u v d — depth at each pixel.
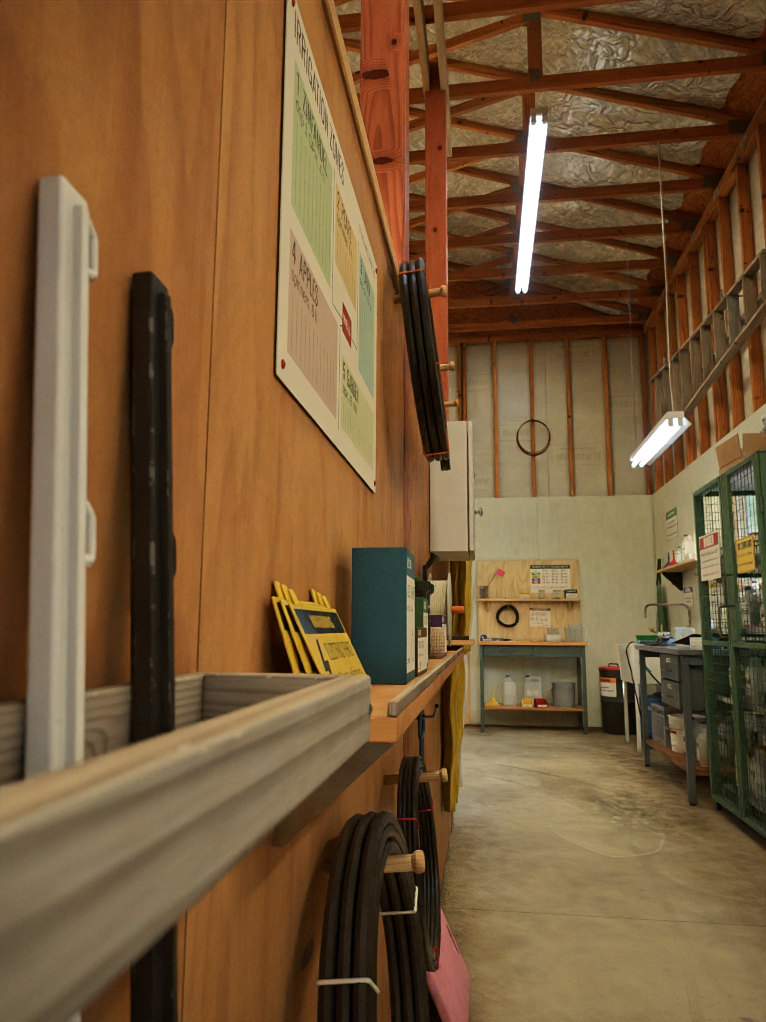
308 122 0.802
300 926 0.729
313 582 0.808
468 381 8.314
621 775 5.071
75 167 0.344
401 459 1.692
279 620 0.619
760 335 4.884
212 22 0.526
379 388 1.350
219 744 0.195
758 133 4.682
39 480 0.289
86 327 0.310
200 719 0.445
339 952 0.669
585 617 7.654
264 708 0.260
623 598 7.630
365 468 1.151
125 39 0.395
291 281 0.719
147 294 0.391
